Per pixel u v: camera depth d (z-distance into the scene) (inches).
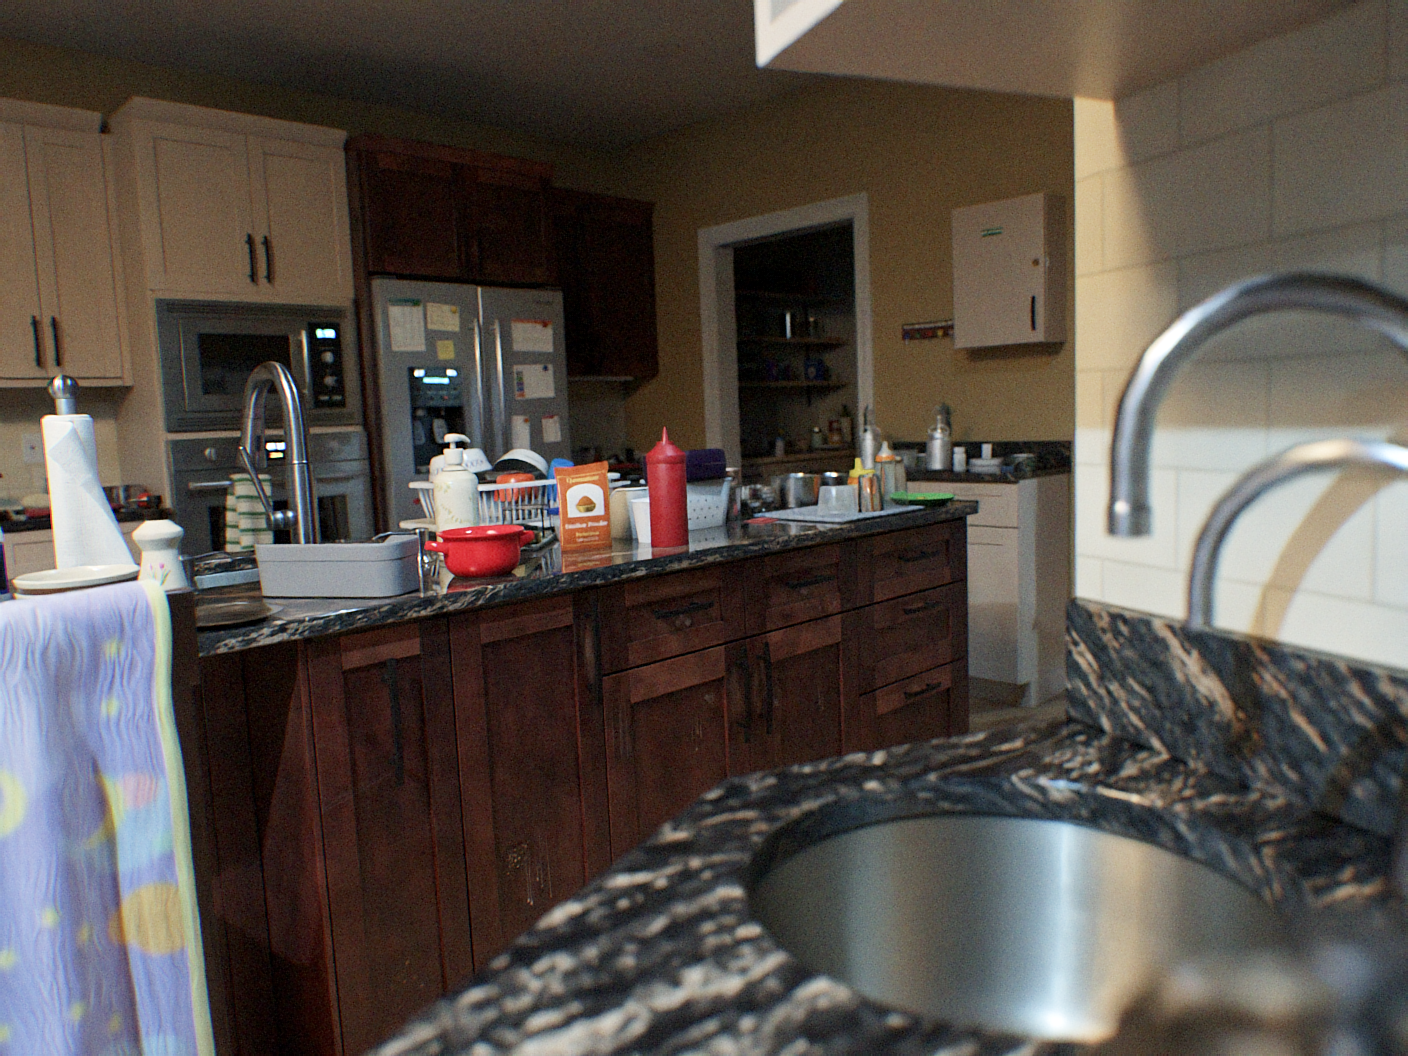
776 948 19.56
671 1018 17.40
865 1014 17.29
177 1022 40.83
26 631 36.44
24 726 36.28
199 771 42.56
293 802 59.61
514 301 176.03
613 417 231.40
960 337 161.28
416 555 63.37
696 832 25.16
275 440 152.95
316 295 157.96
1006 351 163.55
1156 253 28.71
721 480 91.77
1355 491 23.67
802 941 26.56
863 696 94.26
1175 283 28.16
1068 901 27.69
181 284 144.05
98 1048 38.31
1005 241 153.98
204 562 82.09
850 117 180.32
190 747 42.16
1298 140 24.30
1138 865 26.45
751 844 24.35
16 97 148.30
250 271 150.70
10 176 137.79
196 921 41.16
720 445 212.40
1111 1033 6.98
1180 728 28.59
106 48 153.65
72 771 37.69
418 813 62.71
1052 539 154.45
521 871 68.40
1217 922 24.45
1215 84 26.38
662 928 20.50
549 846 69.96
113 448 159.91
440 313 166.11
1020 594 148.43
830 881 27.38
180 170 143.42
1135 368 20.46
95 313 146.39
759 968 18.87
